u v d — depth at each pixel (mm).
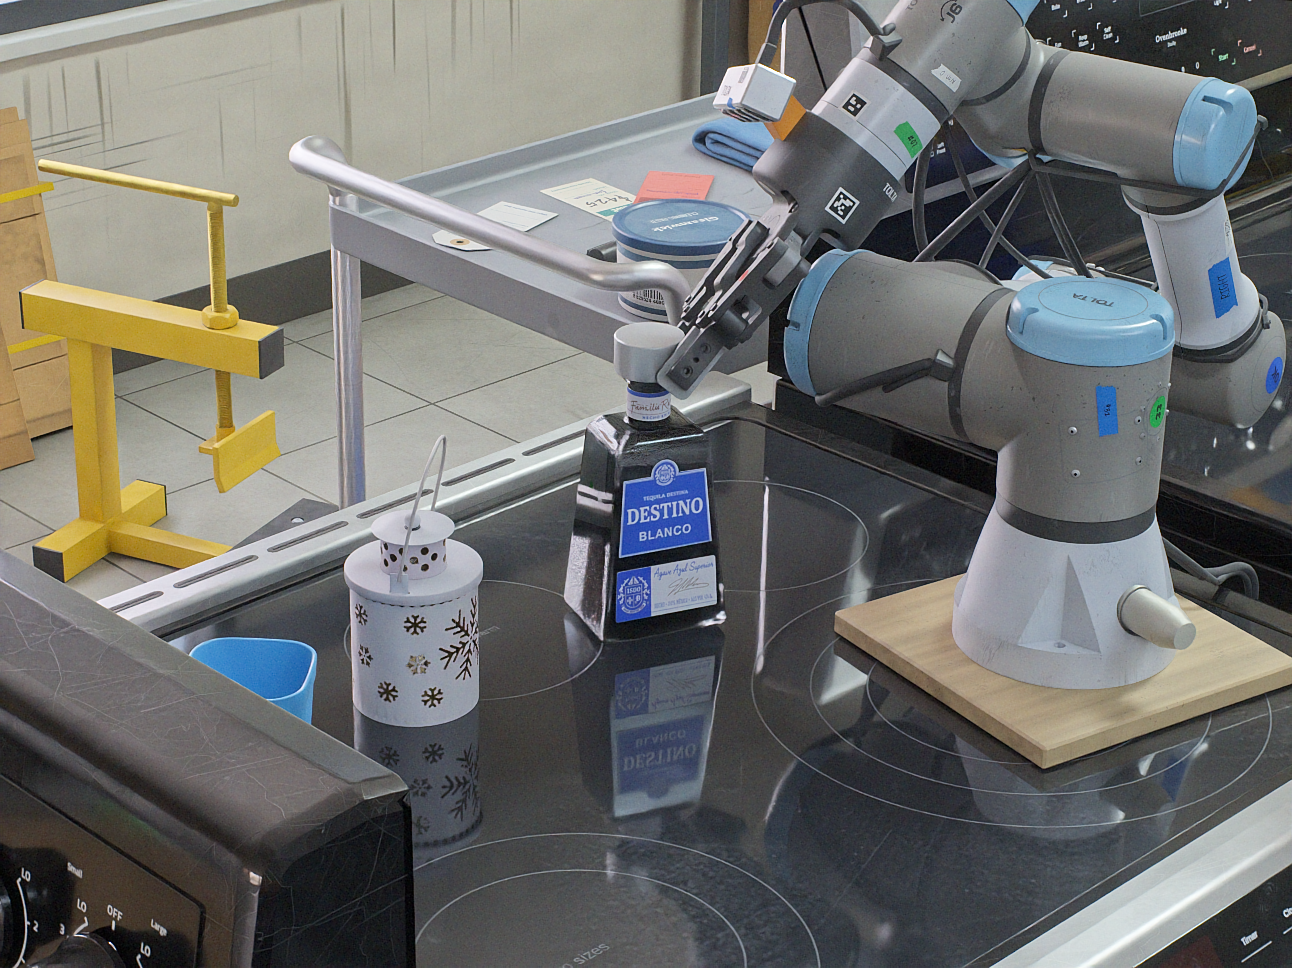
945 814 1513
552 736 1581
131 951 1010
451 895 1435
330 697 1617
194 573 1727
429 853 1470
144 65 4274
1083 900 1438
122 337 3689
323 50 4502
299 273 4604
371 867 992
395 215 2541
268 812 975
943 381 1604
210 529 3922
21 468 4092
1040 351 1559
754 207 2576
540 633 1691
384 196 2340
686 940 1403
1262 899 1435
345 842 979
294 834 966
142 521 3907
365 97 4591
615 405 4333
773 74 1589
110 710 1037
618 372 1635
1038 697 1601
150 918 1000
